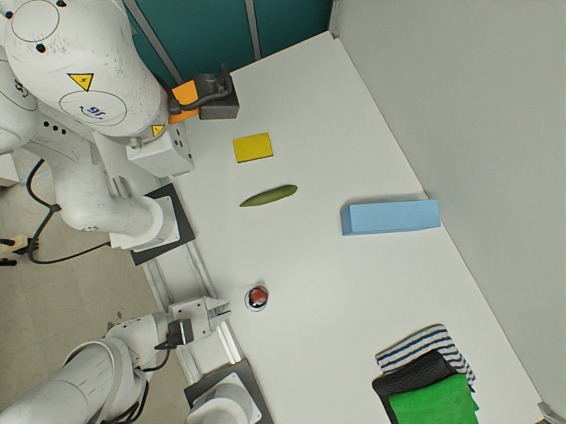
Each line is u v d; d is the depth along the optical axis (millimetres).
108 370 386
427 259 745
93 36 176
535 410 689
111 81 191
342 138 797
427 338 684
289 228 761
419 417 645
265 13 826
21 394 1457
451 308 726
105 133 241
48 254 1563
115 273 1544
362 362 709
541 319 575
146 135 258
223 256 751
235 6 763
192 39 803
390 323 722
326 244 753
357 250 750
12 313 1518
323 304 731
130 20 679
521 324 640
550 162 418
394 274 740
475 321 721
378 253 749
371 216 642
